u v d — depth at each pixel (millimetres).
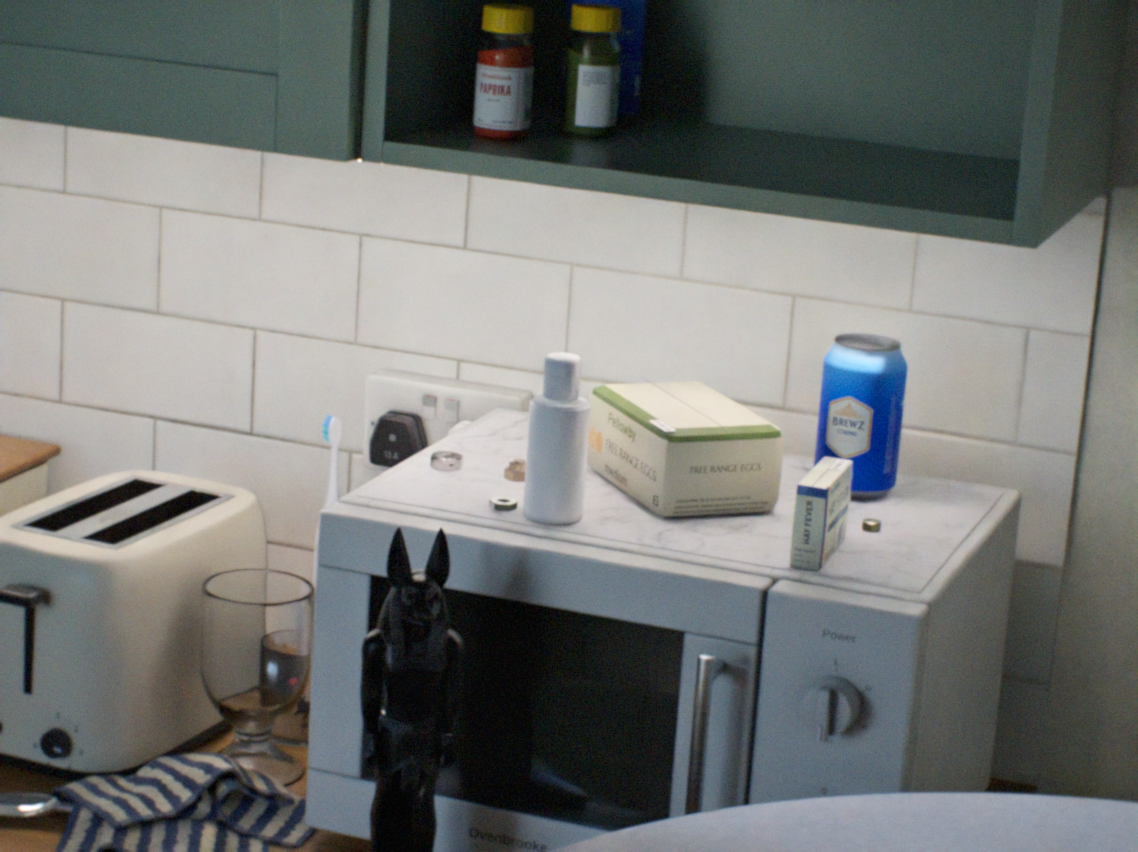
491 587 2005
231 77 2101
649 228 2343
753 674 1949
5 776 2198
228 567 2273
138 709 2183
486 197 2389
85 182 2525
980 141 2216
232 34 2101
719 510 2076
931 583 1962
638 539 2014
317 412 2493
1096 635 2294
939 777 2054
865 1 2224
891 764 1927
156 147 2491
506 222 2388
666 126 2257
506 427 2295
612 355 2381
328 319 2469
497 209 2388
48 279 2561
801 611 1925
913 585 1951
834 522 1992
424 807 1947
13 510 2494
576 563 1977
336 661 2064
